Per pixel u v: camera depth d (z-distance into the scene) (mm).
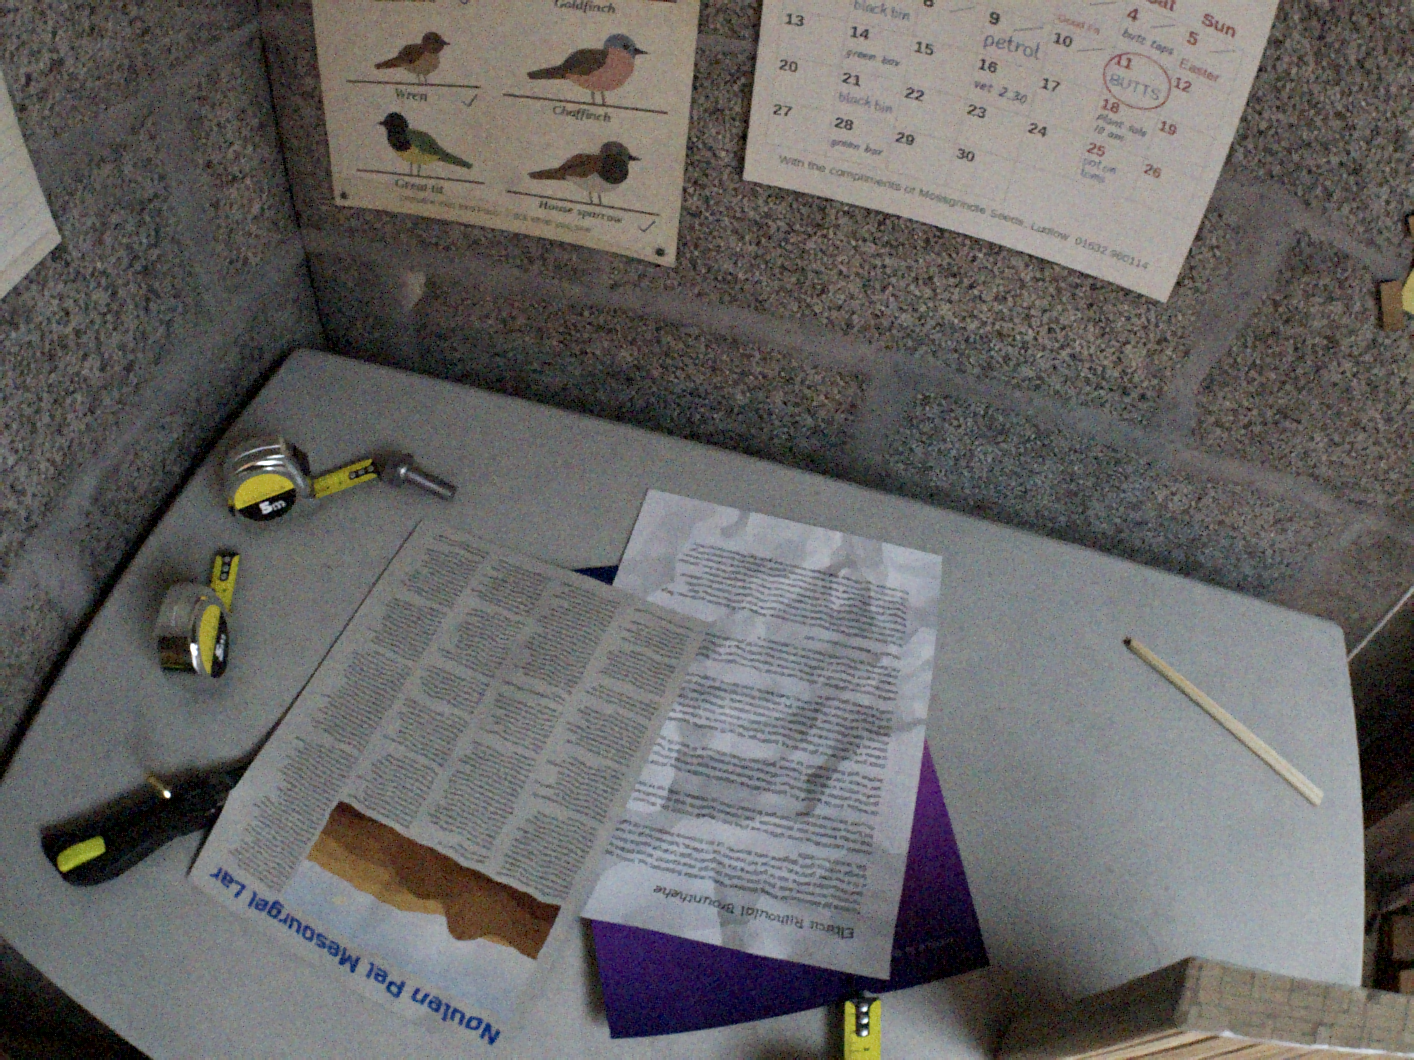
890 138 494
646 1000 386
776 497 610
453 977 388
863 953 405
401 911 408
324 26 528
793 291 611
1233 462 583
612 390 743
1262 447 563
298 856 420
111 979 349
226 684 482
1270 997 225
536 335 720
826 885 434
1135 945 405
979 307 571
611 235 615
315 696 486
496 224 635
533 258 656
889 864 442
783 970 401
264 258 660
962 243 538
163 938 374
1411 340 440
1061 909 423
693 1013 385
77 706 459
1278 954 389
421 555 559
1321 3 316
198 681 452
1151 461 615
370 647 512
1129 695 517
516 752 473
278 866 414
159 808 418
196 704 474
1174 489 626
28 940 349
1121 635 548
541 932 406
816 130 506
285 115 603
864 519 602
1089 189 472
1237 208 440
